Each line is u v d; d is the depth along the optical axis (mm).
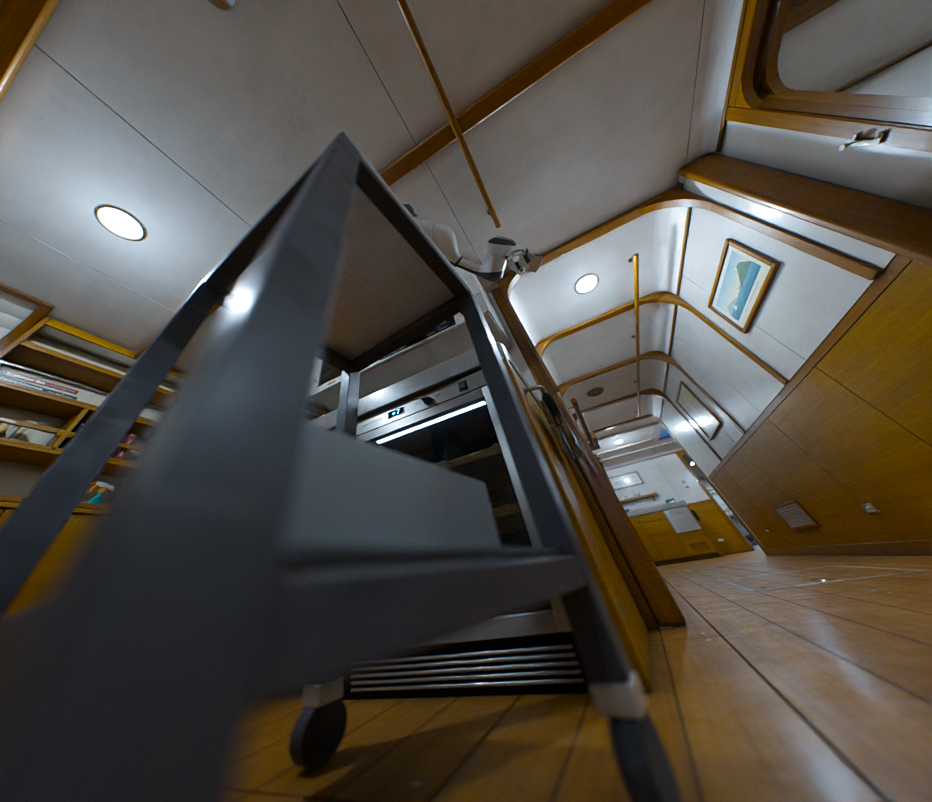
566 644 494
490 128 1233
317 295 163
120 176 1200
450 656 560
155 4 884
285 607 79
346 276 632
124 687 52
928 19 1139
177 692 56
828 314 1137
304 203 209
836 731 281
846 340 1122
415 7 952
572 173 1416
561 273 1887
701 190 1404
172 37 937
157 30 922
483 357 546
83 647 50
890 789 213
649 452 5468
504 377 494
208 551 70
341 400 762
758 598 942
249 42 965
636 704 240
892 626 522
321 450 195
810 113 1002
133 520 63
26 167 1140
